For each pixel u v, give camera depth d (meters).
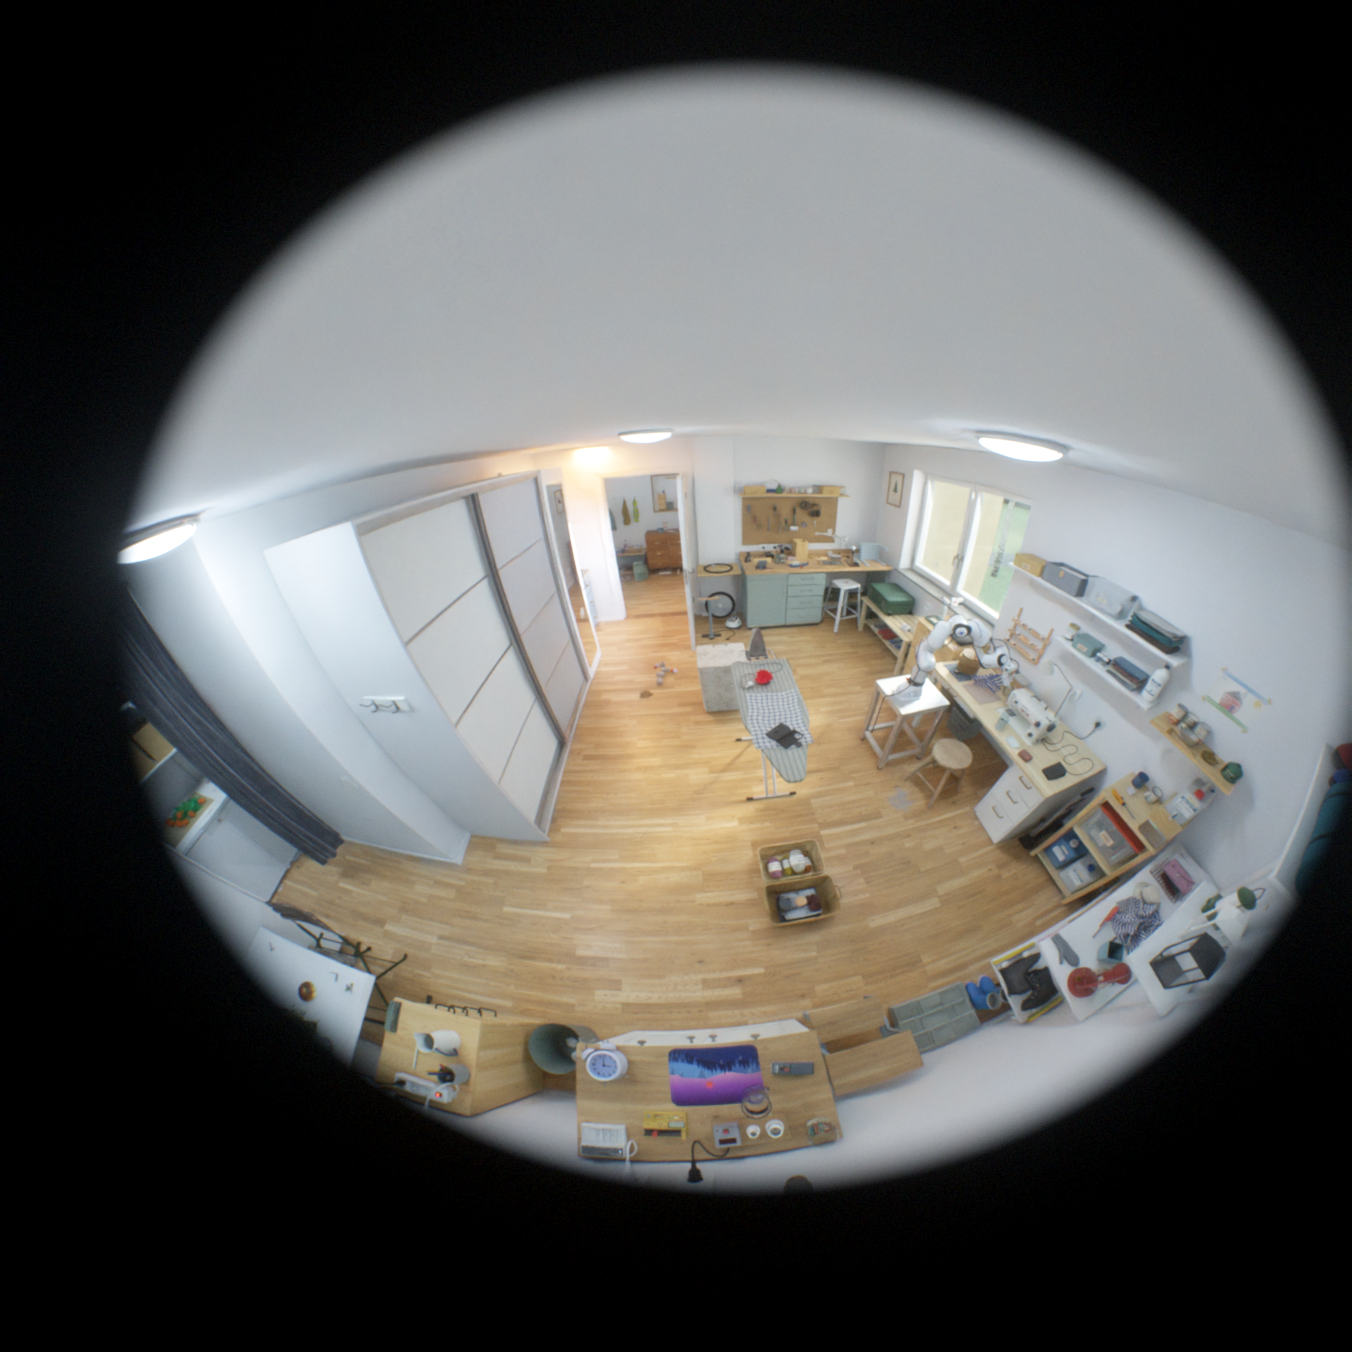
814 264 0.154
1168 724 1.069
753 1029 0.850
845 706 3.234
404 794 1.367
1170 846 0.885
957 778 2.393
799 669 3.770
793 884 1.652
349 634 0.947
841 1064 0.603
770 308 0.241
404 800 1.352
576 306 0.199
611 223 0.097
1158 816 0.968
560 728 2.566
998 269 0.114
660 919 1.528
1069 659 1.894
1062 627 1.947
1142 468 0.752
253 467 0.257
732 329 0.302
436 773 1.436
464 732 1.435
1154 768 1.175
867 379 0.529
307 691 0.889
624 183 0.068
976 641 2.000
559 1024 0.799
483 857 1.702
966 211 0.072
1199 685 0.972
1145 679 1.278
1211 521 0.843
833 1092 0.550
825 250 0.135
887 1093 0.455
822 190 0.077
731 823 2.167
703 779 2.506
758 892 1.712
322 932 0.706
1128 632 1.296
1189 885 0.638
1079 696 1.788
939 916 1.450
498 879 1.586
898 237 0.108
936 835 1.973
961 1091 0.336
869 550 4.394
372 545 0.911
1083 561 1.716
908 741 2.797
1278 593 0.563
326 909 0.937
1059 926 0.991
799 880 1.631
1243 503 0.520
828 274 0.167
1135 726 1.350
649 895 1.664
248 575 0.611
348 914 0.987
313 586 0.808
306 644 0.911
